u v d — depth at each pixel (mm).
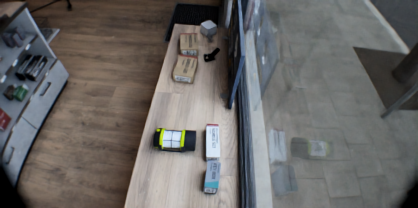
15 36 1308
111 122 1703
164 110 1104
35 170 1359
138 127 1695
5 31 1455
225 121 1086
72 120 1677
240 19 983
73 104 1781
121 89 1936
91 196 1309
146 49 2325
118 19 2671
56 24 2533
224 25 1650
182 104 1137
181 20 2737
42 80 1532
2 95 1381
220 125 1069
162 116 1079
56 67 1694
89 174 1406
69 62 2112
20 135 1301
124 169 1461
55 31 1768
